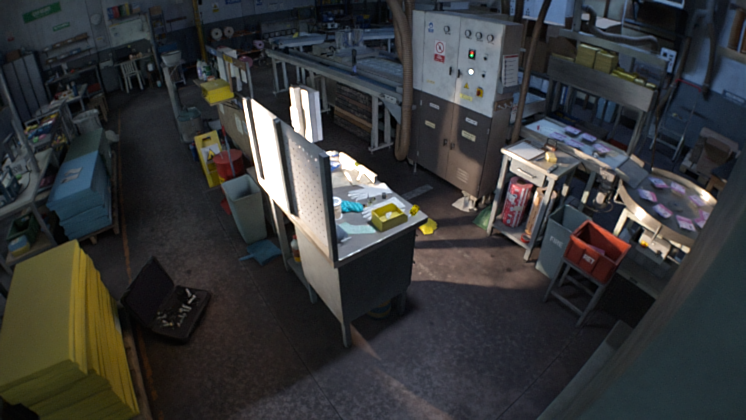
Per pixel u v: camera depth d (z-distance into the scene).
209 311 2.440
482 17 2.574
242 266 2.821
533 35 2.311
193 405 1.841
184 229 3.225
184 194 3.731
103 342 1.637
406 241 1.968
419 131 3.496
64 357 1.209
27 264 1.680
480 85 2.647
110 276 2.698
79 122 4.206
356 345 2.220
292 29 10.170
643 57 2.894
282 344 2.228
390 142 4.347
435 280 2.659
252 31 9.538
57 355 1.211
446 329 2.294
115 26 7.549
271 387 1.973
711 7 3.068
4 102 6.202
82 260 1.880
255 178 2.934
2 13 5.418
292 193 1.872
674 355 0.211
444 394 1.914
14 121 2.429
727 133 3.759
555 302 2.408
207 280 2.691
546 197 2.378
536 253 2.844
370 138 4.536
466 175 3.171
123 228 3.253
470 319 2.348
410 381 1.998
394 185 3.748
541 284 2.562
